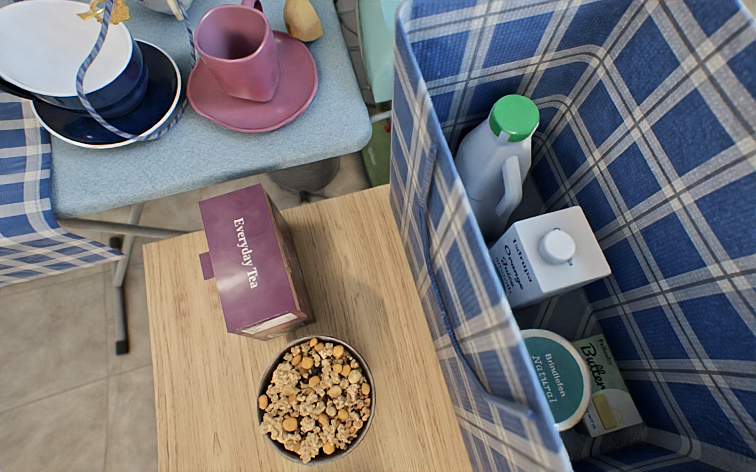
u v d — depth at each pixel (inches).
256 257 16.83
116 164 18.67
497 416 11.44
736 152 11.86
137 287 51.38
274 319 16.63
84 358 48.55
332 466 18.92
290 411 17.60
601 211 18.30
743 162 11.77
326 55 20.95
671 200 14.34
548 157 21.44
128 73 16.92
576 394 15.82
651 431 19.03
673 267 15.06
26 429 46.40
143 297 50.98
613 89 15.66
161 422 19.42
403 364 20.45
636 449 18.37
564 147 19.80
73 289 51.19
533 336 16.53
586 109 17.50
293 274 18.37
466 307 11.61
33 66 17.92
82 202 18.13
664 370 17.07
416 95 10.95
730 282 13.10
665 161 14.16
